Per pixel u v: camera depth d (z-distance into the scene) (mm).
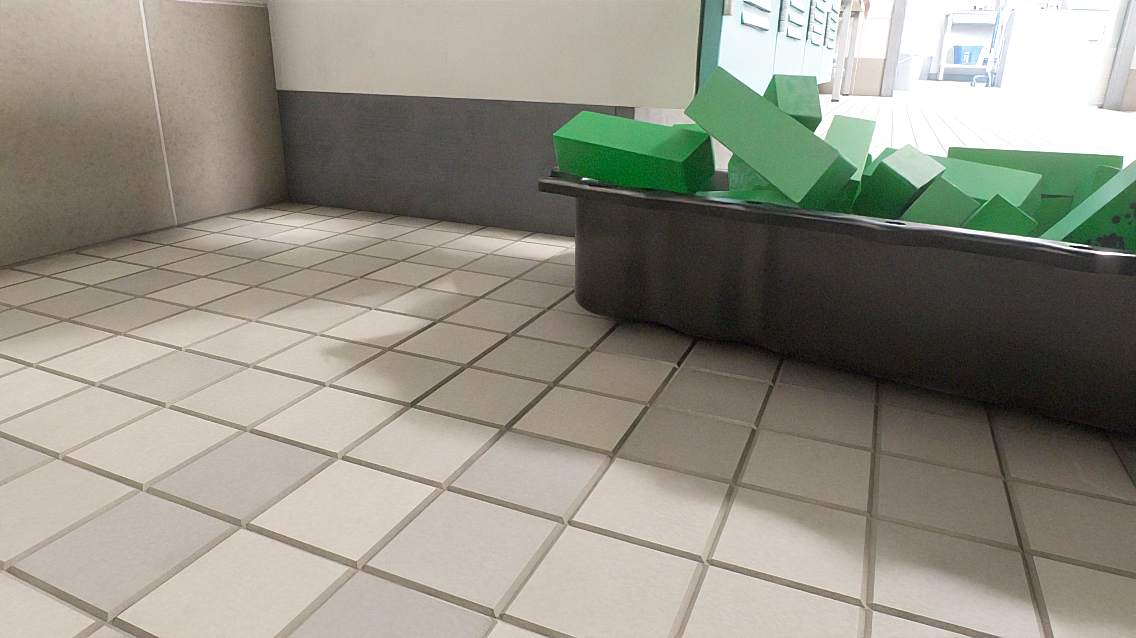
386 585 226
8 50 511
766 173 362
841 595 227
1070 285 296
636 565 238
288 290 501
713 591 227
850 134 414
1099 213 301
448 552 242
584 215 417
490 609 218
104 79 581
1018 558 245
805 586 231
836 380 381
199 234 647
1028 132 1991
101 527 248
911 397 364
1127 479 294
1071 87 6756
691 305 397
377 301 484
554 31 612
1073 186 402
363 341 417
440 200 712
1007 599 226
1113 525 263
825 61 1425
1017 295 308
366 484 279
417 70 676
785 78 410
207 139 682
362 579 228
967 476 294
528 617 215
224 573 229
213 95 680
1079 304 296
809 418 340
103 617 210
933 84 7583
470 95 663
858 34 3890
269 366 380
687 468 296
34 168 542
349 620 212
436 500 270
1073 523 264
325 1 692
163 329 426
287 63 734
